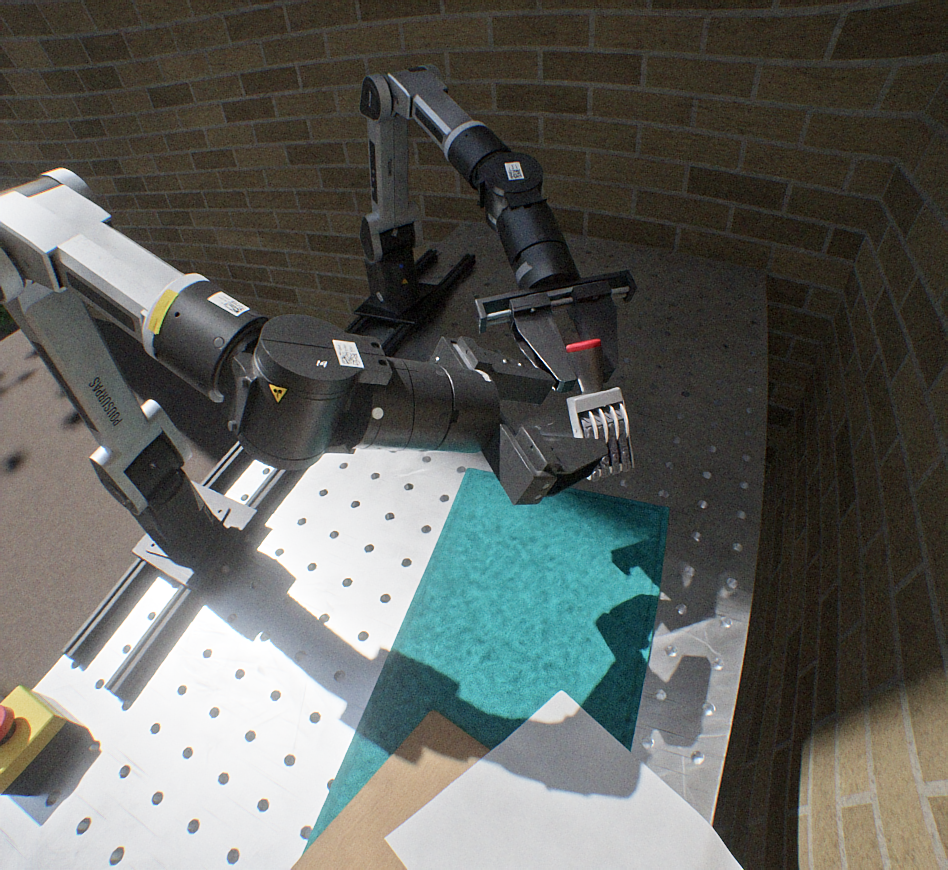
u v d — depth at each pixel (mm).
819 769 589
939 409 551
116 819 406
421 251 1488
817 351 1178
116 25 1303
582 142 1091
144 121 1516
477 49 1022
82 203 291
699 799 396
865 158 856
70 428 1973
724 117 924
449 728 459
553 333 453
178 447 533
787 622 920
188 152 1544
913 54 742
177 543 575
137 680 500
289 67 1208
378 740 456
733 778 887
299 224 1592
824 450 985
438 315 954
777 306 1153
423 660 513
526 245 468
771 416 1368
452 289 1017
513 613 544
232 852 393
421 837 389
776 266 1089
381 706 481
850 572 700
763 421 715
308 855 379
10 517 1636
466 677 498
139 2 1226
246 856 384
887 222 830
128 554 1502
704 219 1095
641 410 747
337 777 431
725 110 913
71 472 1782
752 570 554
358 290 1694
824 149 878
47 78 1552
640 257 1072
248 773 436
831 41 767
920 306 651
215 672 511
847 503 788
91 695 489
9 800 422
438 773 429
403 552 611
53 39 1430
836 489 859
